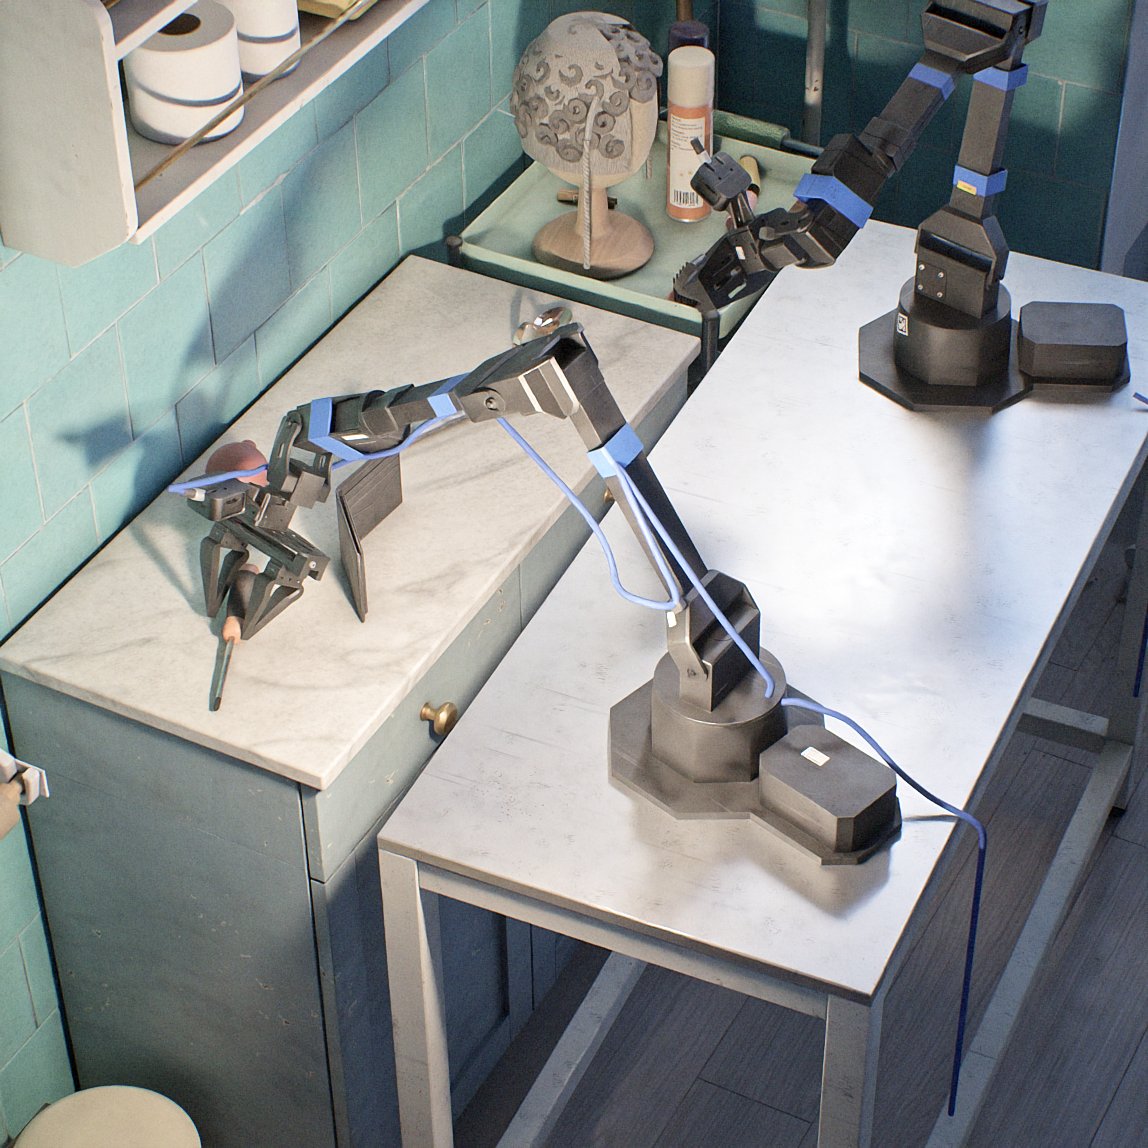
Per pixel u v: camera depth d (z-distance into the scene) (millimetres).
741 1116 3293
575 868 2480
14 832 2867
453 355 3093
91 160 2418
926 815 2527
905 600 2762
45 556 2763
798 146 3482
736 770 2539
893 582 2784
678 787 2546
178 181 2532
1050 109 3739
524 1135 3100
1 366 2596
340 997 2794
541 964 3301
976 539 2835
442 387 2538
